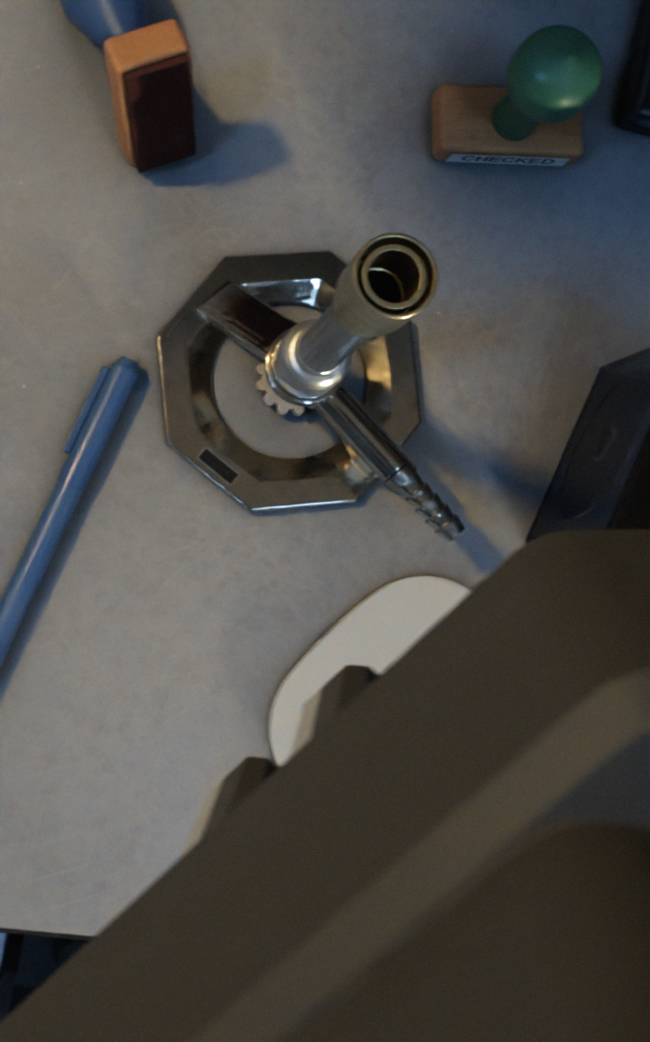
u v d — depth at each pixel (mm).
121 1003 73
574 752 56
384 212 463
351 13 464
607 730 56
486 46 472
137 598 441
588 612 64
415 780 64
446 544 461
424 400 462
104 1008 74
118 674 439
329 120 460
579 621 64
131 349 445
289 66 459
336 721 80
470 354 466
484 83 471
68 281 442
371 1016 56
